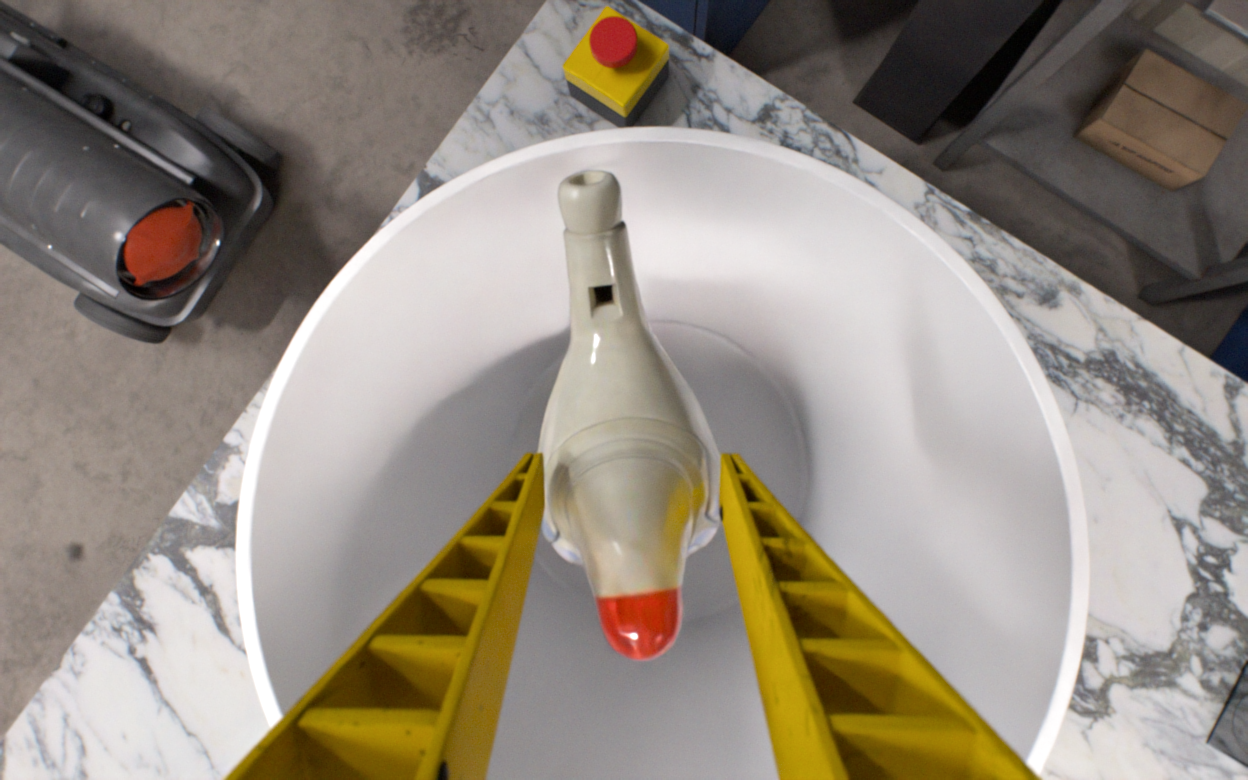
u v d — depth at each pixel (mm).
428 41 1499
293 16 1530
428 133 1479
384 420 336
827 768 67
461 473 466
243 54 1530
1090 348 568
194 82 1532
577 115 621
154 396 1464
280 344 1456
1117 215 1201
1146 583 547
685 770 339
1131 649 543
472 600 98
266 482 249
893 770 73
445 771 68
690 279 437
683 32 621
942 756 72
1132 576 549
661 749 361
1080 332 570
